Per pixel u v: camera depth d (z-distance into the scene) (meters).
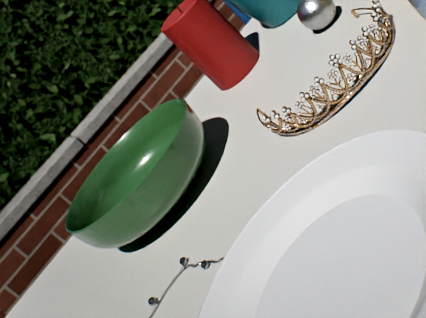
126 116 2.303
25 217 2.097
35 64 2.333
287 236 0.402
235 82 0.752
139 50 2.527
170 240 0.564
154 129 0.705
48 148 2.313
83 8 2.445
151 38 2.557
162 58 2.399
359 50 0.514
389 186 0.366
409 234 0.327
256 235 0.414
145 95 2.347
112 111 2.270
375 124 0.463
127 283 0.562
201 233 0.532
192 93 0.860
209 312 0.385
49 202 2.139
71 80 2.386
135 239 0.576
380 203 0.364
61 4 2.398
